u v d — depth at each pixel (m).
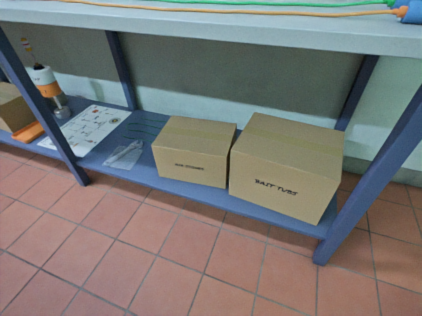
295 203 0.781
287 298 0.785
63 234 0.983
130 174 1.014
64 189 1.167
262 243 0.932
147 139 1.195
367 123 1.014
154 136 1.213
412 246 0.907
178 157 0.883
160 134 0.926
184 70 1.172
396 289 0.797
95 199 1.116
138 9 0.498
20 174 1.253
